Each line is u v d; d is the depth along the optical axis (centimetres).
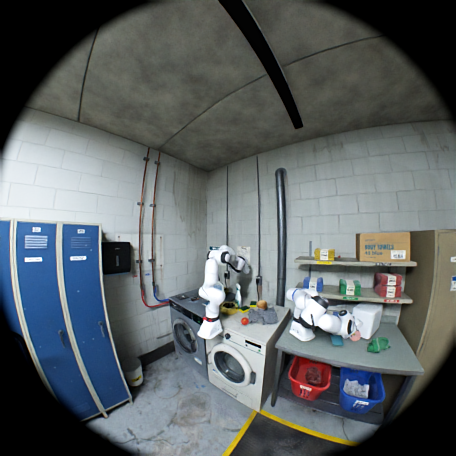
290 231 163.6
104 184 120.6
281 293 155.3
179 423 73.0
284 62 64.4
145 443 47.6
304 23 37.3
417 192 85.4
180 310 150.7
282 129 137.0
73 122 84.9
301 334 93.6
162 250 178.9
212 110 112.3
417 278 71.4
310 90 84.0
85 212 106.6
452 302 41.8
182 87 84.3
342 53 48.7
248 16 34.7
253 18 36.9
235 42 52.9
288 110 101.2
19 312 36.9
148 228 164.4
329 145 136.5
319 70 65.3
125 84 70.0
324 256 118.5
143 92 81.7
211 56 61.8
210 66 69.2
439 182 70.8
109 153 121.3
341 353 75.9
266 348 92.5
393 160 97.7
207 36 48.3
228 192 221.1
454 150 56.6
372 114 90.3
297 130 135.8
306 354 83.1
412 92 52.5
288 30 43.0
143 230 158.7
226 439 62.5
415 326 61.4
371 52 40.9
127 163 139.5
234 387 105.6
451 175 62.1
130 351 126.2
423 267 65.4
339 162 131.2
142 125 119.4
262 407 94.1
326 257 117.4
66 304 63.5
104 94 72.0
